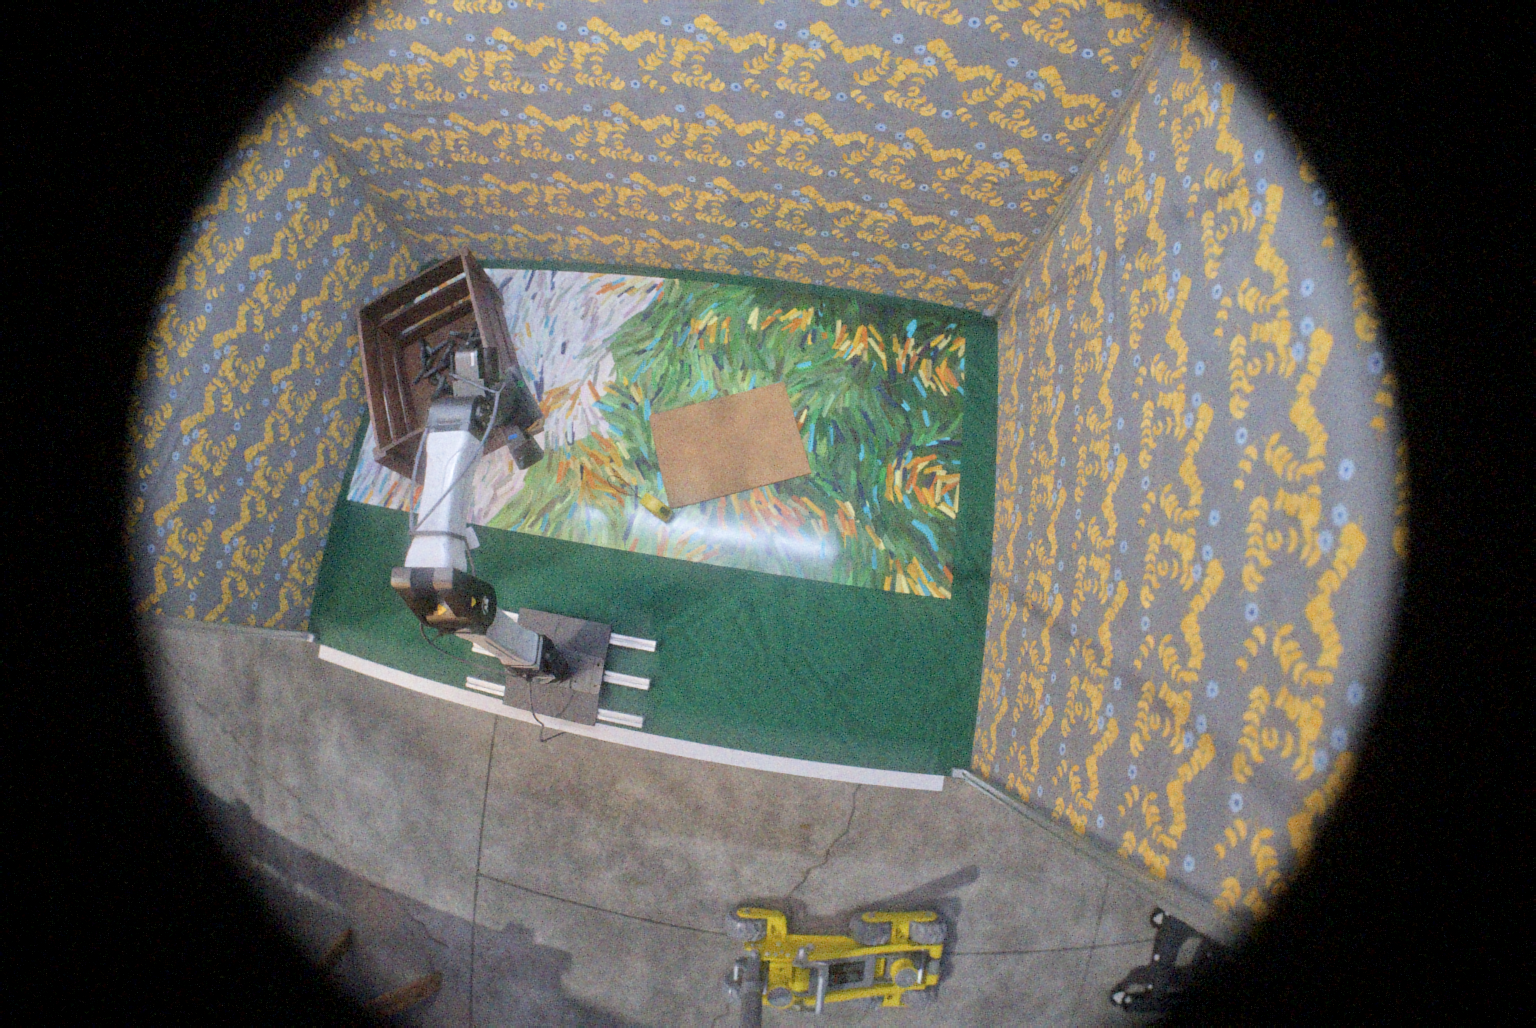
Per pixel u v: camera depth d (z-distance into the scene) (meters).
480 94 0.771
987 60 0.624
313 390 1.001
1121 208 0.667
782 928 1.445
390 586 1.080
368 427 1.167
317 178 0.853
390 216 1.095
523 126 0.849
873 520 1.102
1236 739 0.374
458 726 1.678
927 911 1.487
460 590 0.618
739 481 1.120
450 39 0.652
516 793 1.628
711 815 1.616
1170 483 0.541
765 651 1.047
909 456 1.133
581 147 0.899
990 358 1.190
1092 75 0.594
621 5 0.613
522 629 0.833
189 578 0.722
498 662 1.043
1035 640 0.828
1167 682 0.492
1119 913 1.488
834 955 1.356
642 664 1.043
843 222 1.022
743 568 1.082
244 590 0.863
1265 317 0.395
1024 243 0.972
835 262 1.147
